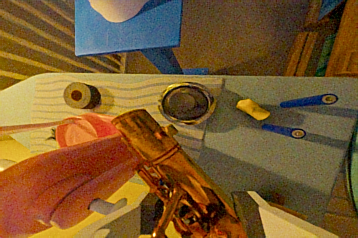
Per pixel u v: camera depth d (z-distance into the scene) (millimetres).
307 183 182
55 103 305
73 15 1349
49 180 75
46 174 72
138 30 266
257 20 918
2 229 63
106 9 249
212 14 994
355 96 161
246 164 202
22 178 66
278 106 184
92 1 245
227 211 65
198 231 54
